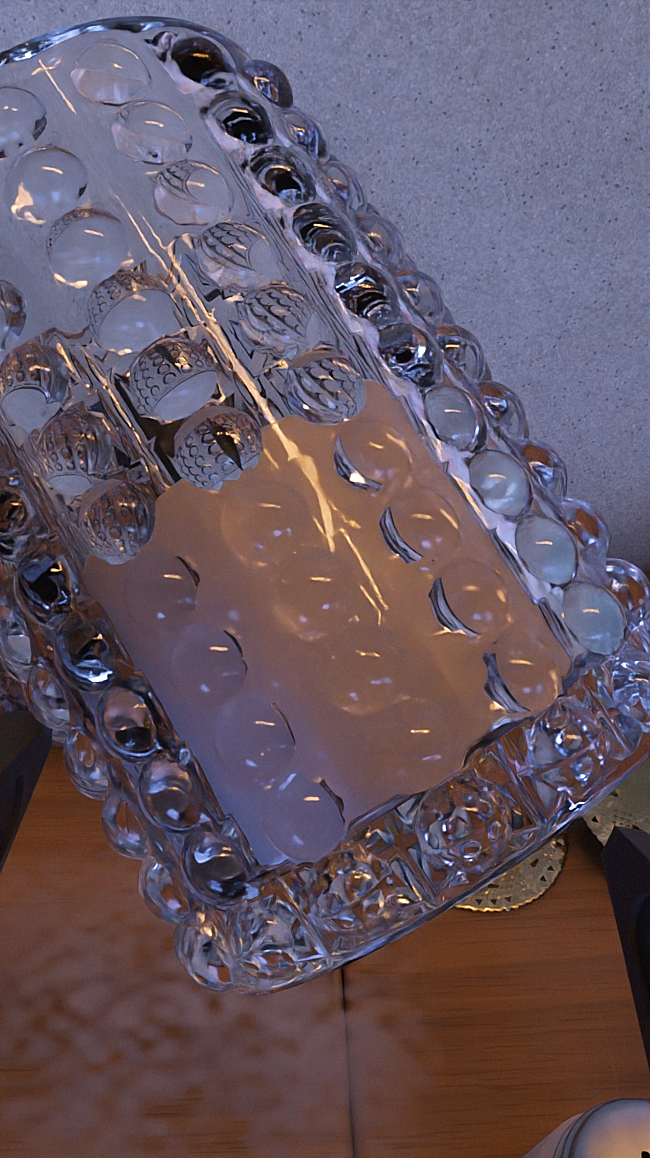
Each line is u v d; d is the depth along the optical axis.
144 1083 0.331
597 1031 0.347
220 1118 0.324
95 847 0.399
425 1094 0.331
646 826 0.389
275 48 0.343
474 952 0.368
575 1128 0.231
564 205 0.388
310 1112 0.326
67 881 0.387
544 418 0.463
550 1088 0.332
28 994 0.354
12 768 0.097
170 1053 0.339
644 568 0.538
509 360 0.439
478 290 0.414
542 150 0.372
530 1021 0.349
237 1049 0.341
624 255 0.404
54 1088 0.330
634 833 0.118
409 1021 0.349
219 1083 0.332
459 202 0.386
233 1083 0.332
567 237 0.398
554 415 0.462
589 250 0.402
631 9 0.337
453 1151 0.318
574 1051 0.342
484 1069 0.337
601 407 0.459
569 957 0.367
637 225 0.395
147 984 0.357
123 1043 0.342
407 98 0.357
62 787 0.420
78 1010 0.350
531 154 0.373
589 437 0.472
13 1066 0.335
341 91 0.354
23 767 0.103
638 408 0.461
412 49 0.344
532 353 0.437
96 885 0.386
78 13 0.332
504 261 0.405
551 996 0.356
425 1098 0.330
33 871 0.390
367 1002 0.354
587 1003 0.354
